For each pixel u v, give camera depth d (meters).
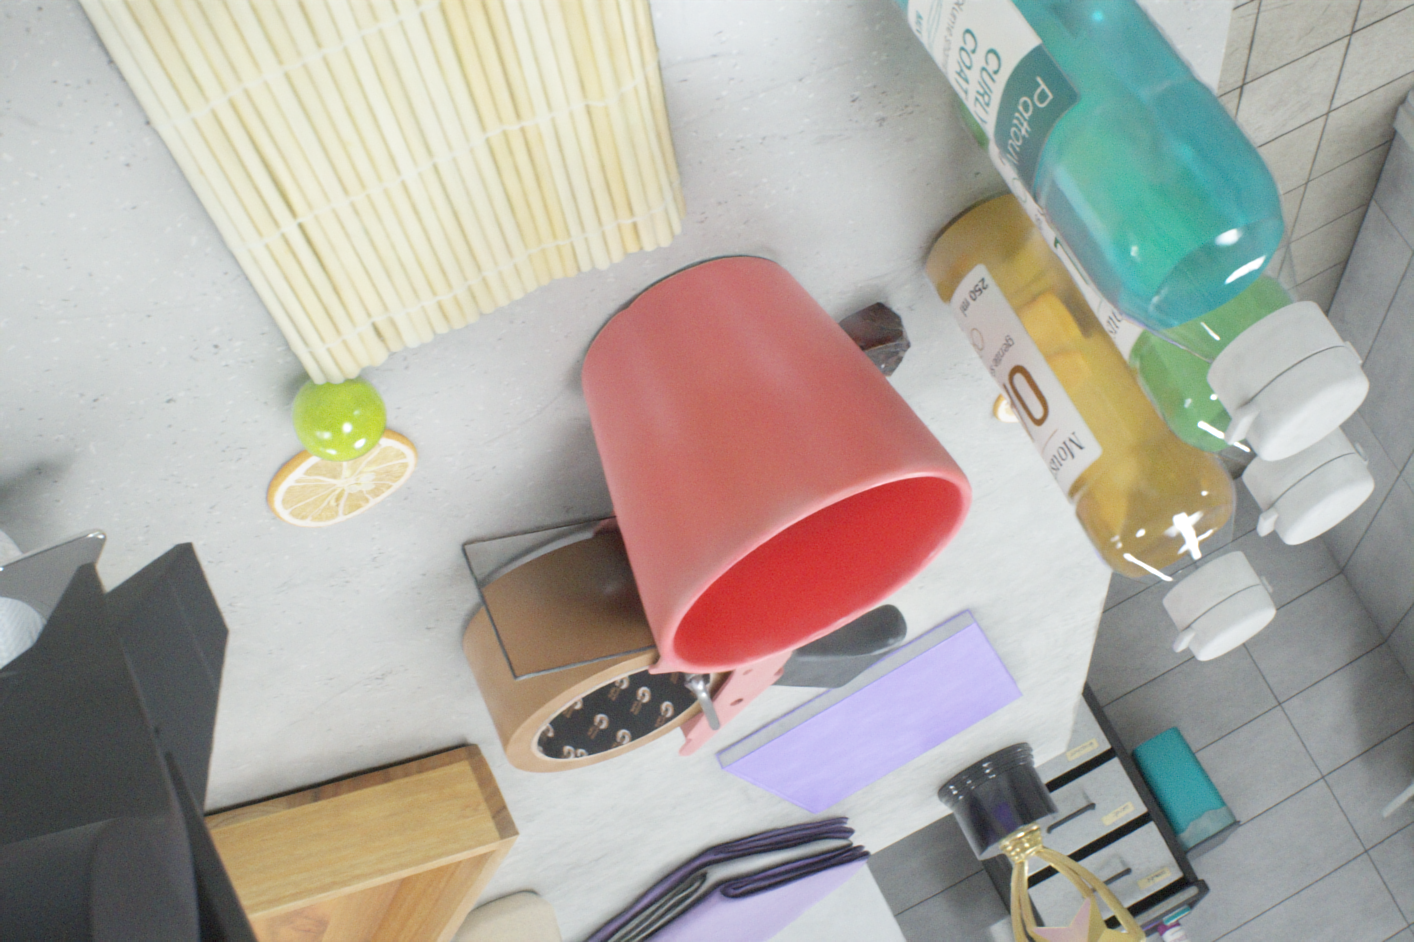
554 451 0.564
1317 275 3.041
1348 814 3.577
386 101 0.371
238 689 0.608
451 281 0.436
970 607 0.938
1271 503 0.424
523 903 1.012
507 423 0.534
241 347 0.436
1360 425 3.332
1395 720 3.639
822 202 0.507
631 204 0.442
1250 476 0.429
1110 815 3.211
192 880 0.093
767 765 0.988
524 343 0.499
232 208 0.374
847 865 1.220
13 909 0.075
